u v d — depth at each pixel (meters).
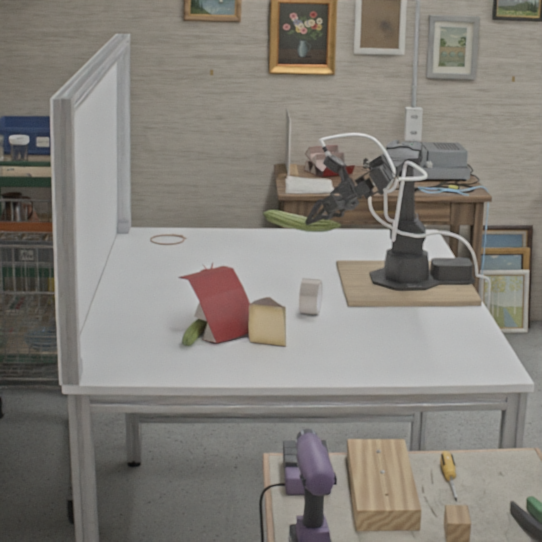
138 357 2.659
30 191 5.138
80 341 2.738
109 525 3.490
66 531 3.435
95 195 3.098
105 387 2.486
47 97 5.055
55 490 3.688
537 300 5.519
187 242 3.617
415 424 3.963
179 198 5.220
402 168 2.938
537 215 5.423
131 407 2.513
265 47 5.113
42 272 4.339
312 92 5.180
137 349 2.708
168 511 3.602
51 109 2.342
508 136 5.323
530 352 5.119
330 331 2.887
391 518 2.048
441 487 2.227
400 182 3.136
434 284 3.207
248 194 5.251
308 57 5.130
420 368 2.665
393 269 3.214
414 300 3.092
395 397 2.574
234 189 5.239
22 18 4.967
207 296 2.796
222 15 5.045
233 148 5.197
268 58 5.125
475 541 2.024
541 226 5.438
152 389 2.498
